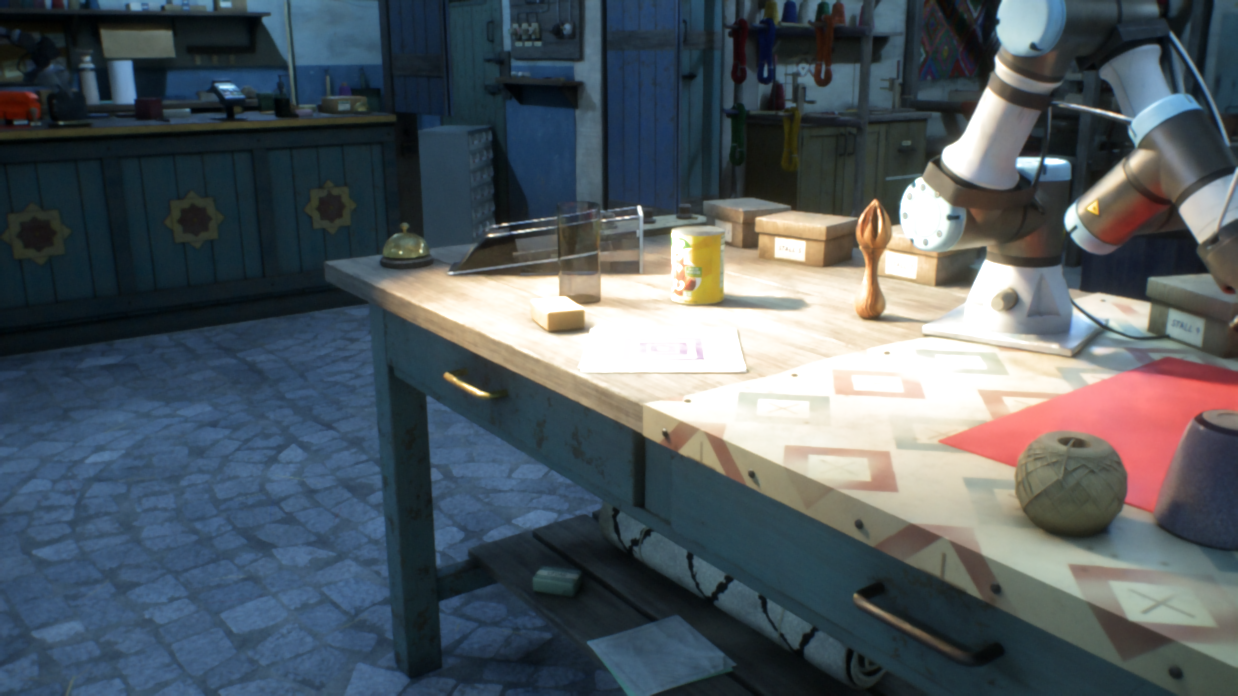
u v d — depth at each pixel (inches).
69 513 105.87
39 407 137.92
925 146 234.98
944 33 253.64
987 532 31.17
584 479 52.38
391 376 71.20
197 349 164.34
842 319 55.94
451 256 73.75
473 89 255.82
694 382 45.53
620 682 63.33
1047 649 30.85
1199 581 28.23
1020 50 42.91
